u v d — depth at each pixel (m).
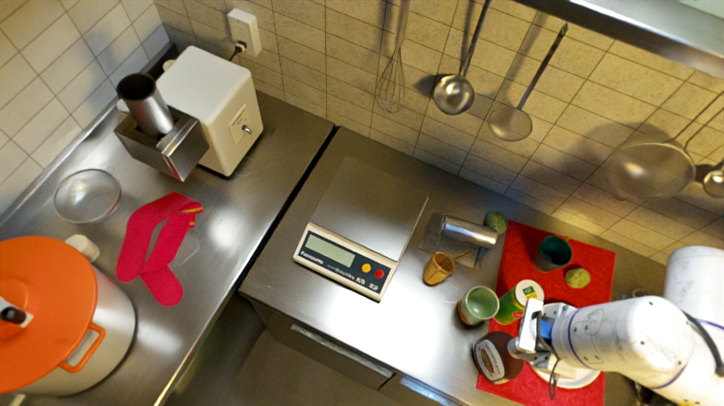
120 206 1.246
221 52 1.384
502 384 1.116
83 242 1.119
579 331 0.691
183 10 1.295
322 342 1.179
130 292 1.145
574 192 1.216
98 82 1.260
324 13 1.074
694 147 0.940
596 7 0.545
